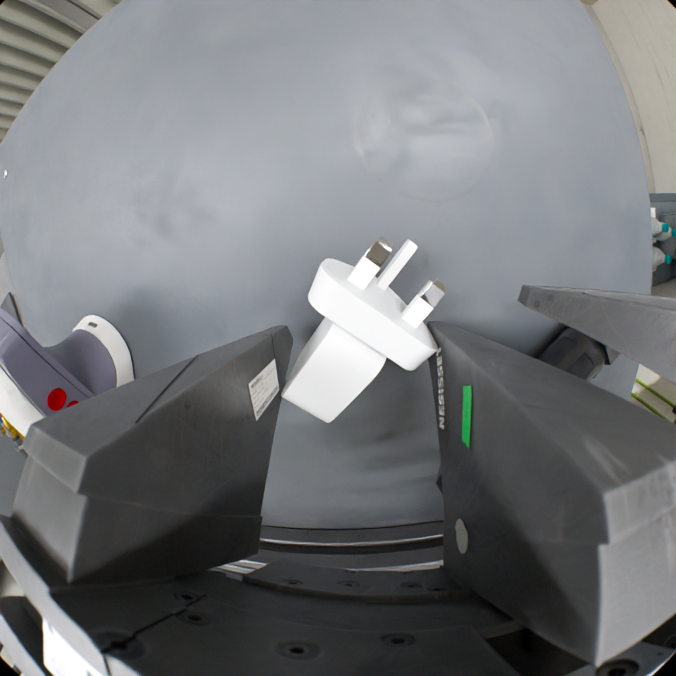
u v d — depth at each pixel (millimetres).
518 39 60
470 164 92
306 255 111
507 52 65
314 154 95
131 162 96
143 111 85
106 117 84
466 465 51
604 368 120
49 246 113
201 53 74
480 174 93
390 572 56
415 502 167
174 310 124
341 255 110
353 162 96
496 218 99
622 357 117
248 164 98
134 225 108
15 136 76
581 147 78
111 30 57
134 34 62
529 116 78
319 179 99
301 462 156
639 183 76
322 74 81
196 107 87
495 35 62
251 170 99
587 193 87
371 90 83
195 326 127
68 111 78
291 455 154
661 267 705
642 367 449
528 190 92
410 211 102
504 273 107
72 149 89
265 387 82
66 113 78
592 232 94
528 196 93
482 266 107
